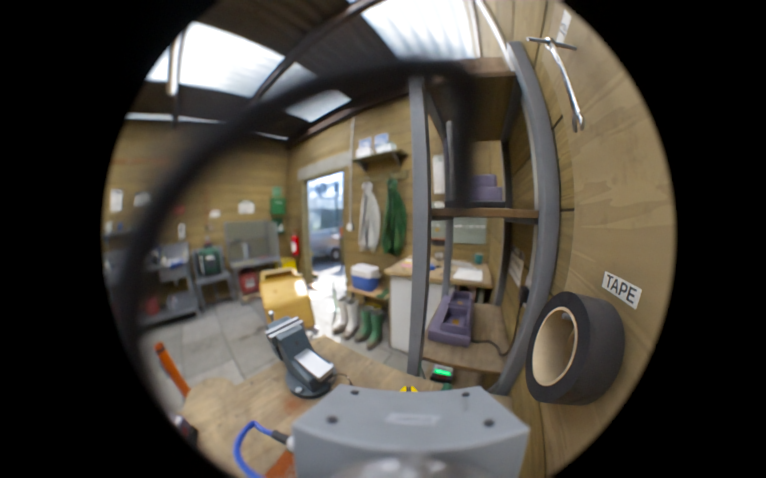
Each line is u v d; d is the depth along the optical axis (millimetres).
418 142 347
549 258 237
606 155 75
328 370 302
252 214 2559
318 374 285
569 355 111
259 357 1128
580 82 72
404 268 1422
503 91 302
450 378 621
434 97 392
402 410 74
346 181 2293
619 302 58
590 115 80
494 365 348
